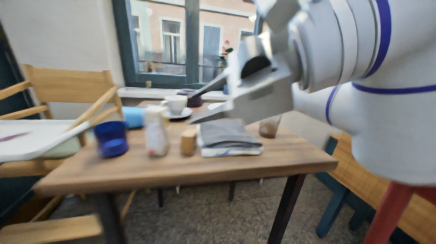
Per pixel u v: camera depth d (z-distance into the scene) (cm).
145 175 26.1
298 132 123.8
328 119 24.2
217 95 92.9
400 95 14.0
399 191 24.0
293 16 11.0
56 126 45.9
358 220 91.3
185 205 104.1
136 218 92.8
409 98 13.6
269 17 11.2
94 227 57.0
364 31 11.7
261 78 15.6
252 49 16.3
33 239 51.8
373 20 11.4
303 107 29.4
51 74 62.7
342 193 75.6
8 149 33.2
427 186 21.2
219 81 25.1
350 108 19.8
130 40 86.1
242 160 32.6
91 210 95.6
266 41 19.1
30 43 69.0
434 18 10.3
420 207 46.1
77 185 23.9
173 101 51.4
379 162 18.7
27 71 60.1
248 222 95.8
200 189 118.8
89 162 28.2
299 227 95.2
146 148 34.3
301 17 14.4
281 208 47.8
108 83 68.0
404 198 23.9
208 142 33.6
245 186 125.5
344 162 68.6
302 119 119.3
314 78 14.7
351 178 65.7
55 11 66.6
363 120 18.3
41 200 84.6
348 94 20.1
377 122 16.7
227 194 116.0
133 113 41.6
